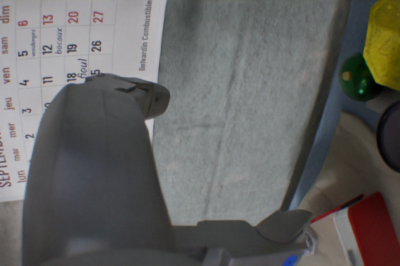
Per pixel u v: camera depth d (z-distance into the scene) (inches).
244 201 21.21
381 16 9.59
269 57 16.26
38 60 10.74
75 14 10.62
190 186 18.20
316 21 16.63
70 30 10.83
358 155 14.76
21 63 10.43
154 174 3.27
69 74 11.65
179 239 3.52
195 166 17.61
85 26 11.05
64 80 11.65
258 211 22.69
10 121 11.21
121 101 4.14
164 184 17.19
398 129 10.39
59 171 2.65
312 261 18.09
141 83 6.70
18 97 10.97
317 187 17.51
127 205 2.71
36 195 2.55
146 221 2.69
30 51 10.41
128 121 3.66
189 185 18.12
